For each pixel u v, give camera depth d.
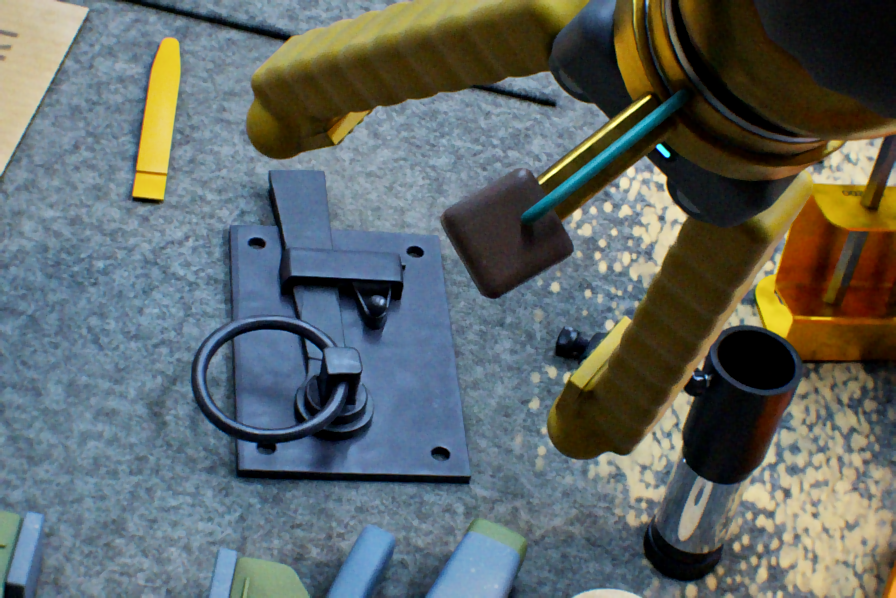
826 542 0.883
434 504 0.863
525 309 0.959
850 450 0.928
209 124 1.017
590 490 0.884
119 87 1.026
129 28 1.062
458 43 0.573
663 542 0.848
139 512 0.832
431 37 0.584
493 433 0.898
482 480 0.877
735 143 0.484
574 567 0.851
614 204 1.025
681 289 0.588
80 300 0.914
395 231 0.983
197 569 0.816
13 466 0.838
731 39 0.452
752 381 0.814
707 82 0.476
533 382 0.925
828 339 0.954
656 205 1.029
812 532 0.886
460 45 0.573
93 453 0.851
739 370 0.812
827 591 0.863
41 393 0.870
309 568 0.827
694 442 0.804
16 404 0.862
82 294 0.917
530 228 0.463
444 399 0.901
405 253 0.965
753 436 0.790
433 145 1.034
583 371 0.686
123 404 0.873
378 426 0.883
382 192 1.002
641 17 0.486
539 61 0.549
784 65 0.450
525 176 0.463
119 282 0.926
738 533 0.880
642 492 0.888
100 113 1.009
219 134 1.013
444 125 1.048
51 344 0.891
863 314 0.951
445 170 1.022
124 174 0.979
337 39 0.647
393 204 0.997
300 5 1.091
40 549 0.789
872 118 0.451
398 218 0.990
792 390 0.777
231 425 0.841
